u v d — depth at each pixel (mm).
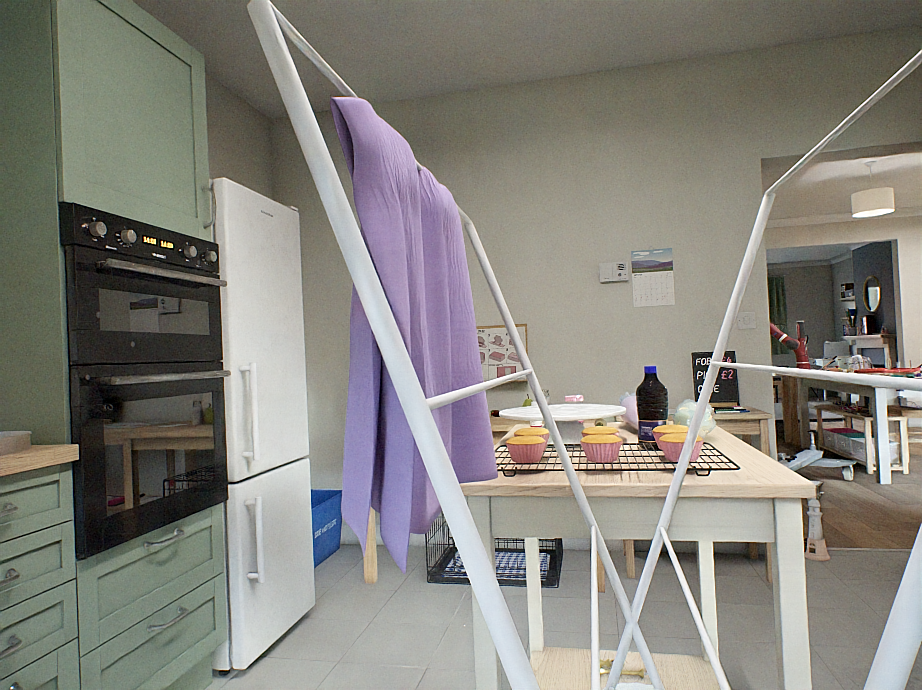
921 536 271
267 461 2266
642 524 914
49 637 1397
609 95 3259
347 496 552
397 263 446
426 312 630
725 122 3130
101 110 1636
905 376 4790
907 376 4753
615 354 3244
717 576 2806
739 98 3116
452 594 2739
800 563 859
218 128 3170
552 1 2600
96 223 1532
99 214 1567
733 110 3122
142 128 1786
